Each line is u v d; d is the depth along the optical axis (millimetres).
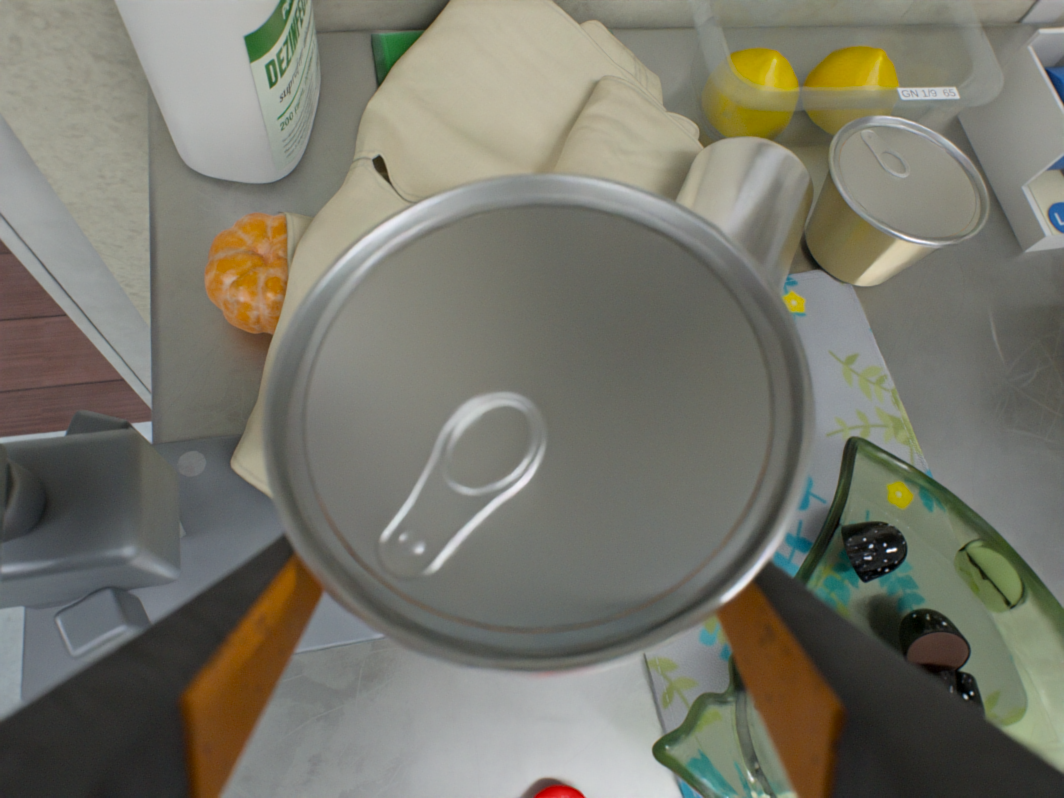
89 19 421
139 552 235
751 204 361
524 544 113
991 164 485
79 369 1232
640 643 103
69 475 236
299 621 118
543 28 425
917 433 413
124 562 233
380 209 359
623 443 119
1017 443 420
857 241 400
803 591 108
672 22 498
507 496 116
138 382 902
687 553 111
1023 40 543
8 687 1059
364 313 133
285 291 342
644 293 131
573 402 123
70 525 231
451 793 315
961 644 336
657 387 123
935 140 418
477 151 408
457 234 139
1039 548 399
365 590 111
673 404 121
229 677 90
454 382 126
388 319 132
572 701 336
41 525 230
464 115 422
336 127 424
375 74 442
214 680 86
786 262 369
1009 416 426
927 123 498
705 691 342
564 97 433
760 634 105
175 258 381
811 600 105
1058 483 415
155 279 376
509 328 129
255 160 381
